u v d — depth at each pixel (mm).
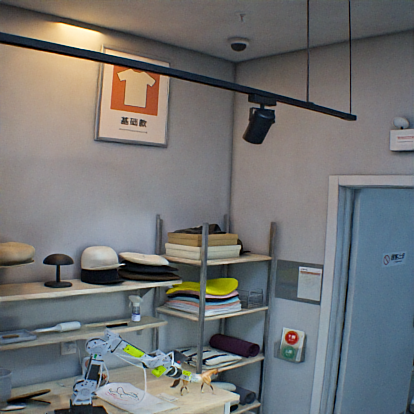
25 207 2346
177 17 2398
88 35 2504
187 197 3024
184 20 2441
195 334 3125
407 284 3199
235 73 3240
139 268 2555
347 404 2841
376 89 2542
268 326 2989
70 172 2498
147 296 2861
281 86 2980
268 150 3051
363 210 2786
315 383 2762
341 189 2707
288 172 2947
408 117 2421
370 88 2566
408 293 3219
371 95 2563
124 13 2346
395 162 2475
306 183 2858
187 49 2957
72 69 2461
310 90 2834
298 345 2842
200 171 3082
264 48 2889
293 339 2872
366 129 2589
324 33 2551
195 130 3037
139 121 2752
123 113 2678
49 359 2456
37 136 2364
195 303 2729
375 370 3019
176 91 2921
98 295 2643
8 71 2236
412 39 2388
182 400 2294
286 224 2954
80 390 2002
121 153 2696
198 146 3060
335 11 2219
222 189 3214
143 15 2374
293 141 2922
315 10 2223
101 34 2555
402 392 3308
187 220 3034
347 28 2446
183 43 2842
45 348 2440
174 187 2954
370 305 2905
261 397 2995
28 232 2363
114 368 2717
